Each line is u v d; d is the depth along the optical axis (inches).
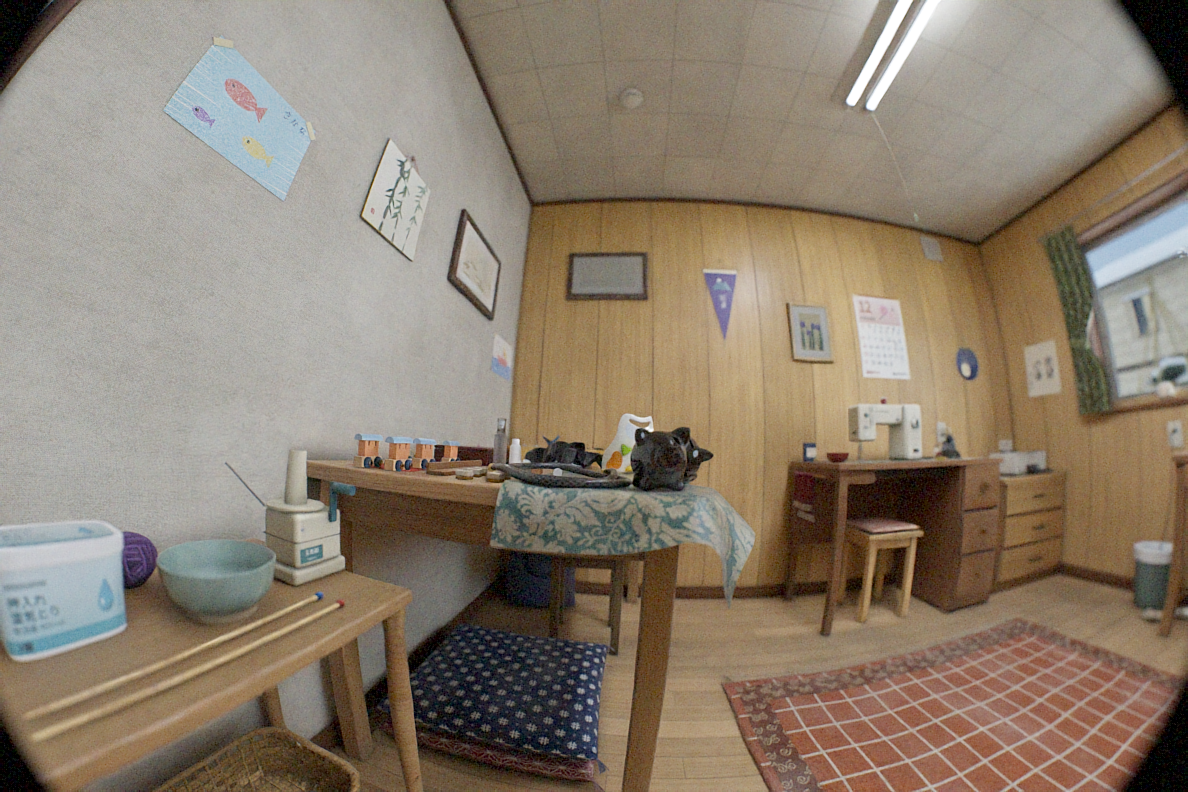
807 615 53.83
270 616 9.95
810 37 33.64
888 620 45.43
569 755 22.20
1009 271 57.51
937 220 65.27
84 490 7.88
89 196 6.72
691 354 75.06
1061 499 40.61
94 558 4.94
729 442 71.30
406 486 21.94
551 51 43.14
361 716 21.81
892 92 37.70
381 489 22.18
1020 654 23.18
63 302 6.65
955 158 45.03
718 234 78.33
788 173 65.57
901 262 70.87
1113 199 22.98
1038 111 24.99
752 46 38.08
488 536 22.40
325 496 23.87
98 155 6.43
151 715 3.44
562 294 81.00
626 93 50.85
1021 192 43.75
